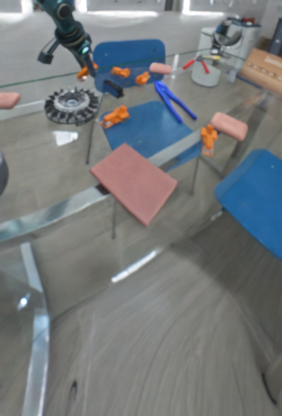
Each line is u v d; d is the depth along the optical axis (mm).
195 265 613
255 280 520
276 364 328
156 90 609
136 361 358
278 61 678
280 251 356
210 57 909
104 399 328
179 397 336
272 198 530
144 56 930
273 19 3241
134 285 537
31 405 310
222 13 2513
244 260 609
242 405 341
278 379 328
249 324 415
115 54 850
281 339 401
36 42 1283
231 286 512
